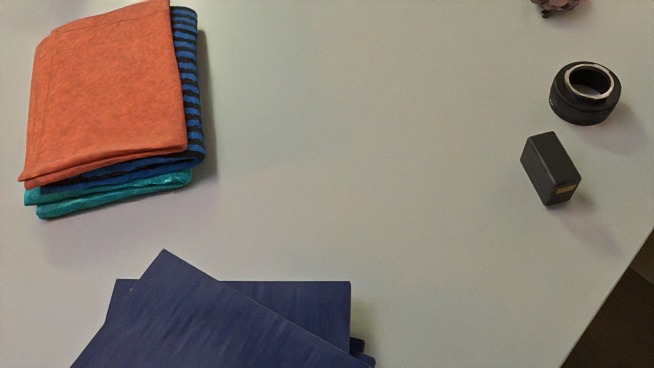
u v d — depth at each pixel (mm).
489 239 470
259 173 526
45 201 512
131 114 526
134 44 579
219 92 586
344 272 464
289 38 623
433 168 513
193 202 514
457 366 416
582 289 440
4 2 699
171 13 616
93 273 483
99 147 505
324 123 552
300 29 629
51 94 550
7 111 596
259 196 512
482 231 475
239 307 410
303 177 519
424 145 528
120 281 441
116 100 537
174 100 530
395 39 608
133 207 516
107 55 573
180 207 512
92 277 481
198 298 417
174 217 507
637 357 1243
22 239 507
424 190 501
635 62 563
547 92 551
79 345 448
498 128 532
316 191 510
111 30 593
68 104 539
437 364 418
